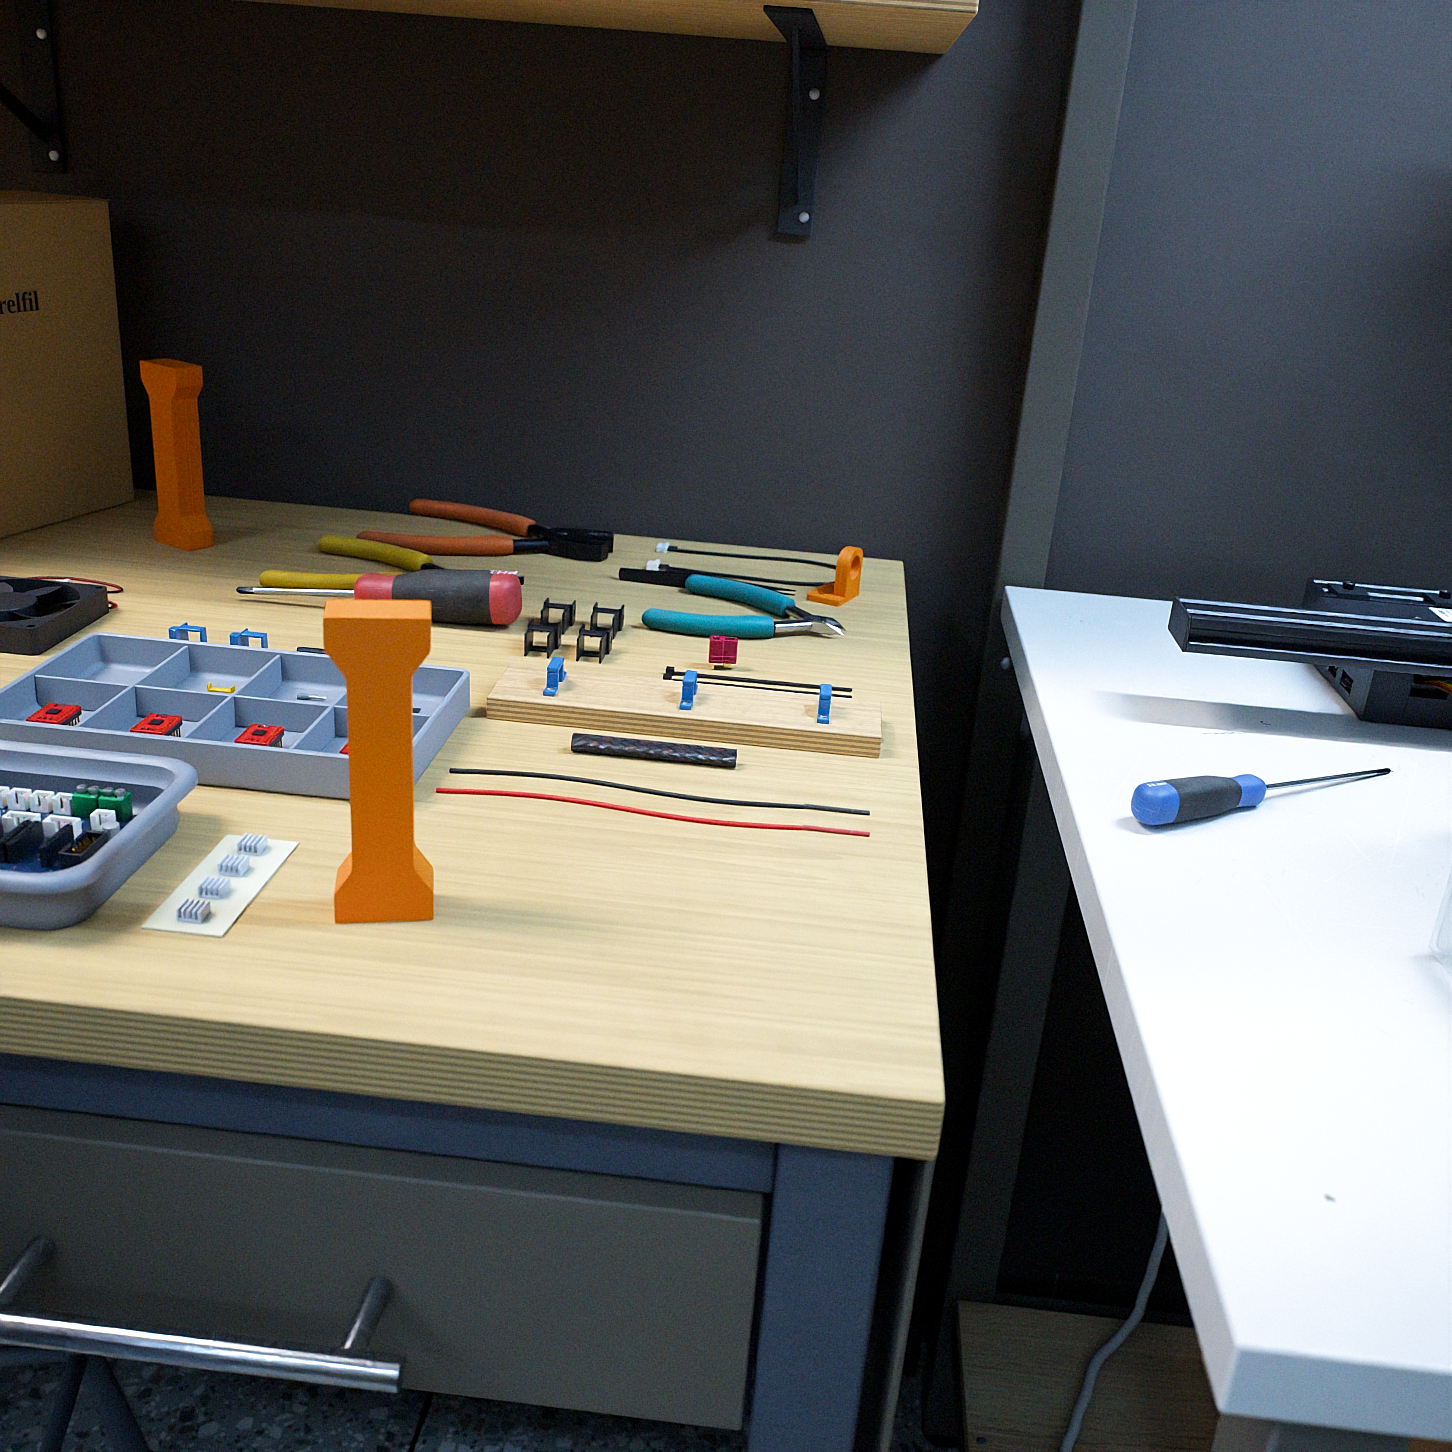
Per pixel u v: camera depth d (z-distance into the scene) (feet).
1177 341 3.260
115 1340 1.600
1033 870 3.358
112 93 3.255
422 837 1.964
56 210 3.059
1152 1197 4.157
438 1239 1.686
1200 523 3.411
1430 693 2.655
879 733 2.333
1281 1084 1.577
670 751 2.246
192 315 3.430
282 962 1.654
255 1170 1.670
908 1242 1.647
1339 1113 1.535
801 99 3.125
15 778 1.948
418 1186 1.658
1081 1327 3.794
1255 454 3.340
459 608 2.746
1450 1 2.962
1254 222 3.153
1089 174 3.006
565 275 3.321
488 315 3.370
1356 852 2.140
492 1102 1.555
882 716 2.510
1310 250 3.164
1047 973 3.458
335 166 3.274
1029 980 3.470
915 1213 1.603
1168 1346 3.755
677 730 2.347
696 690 2.437
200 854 1.874
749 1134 1.542
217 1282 1.741
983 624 3.504
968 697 3.627
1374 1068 1.619
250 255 3.365
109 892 1.744
